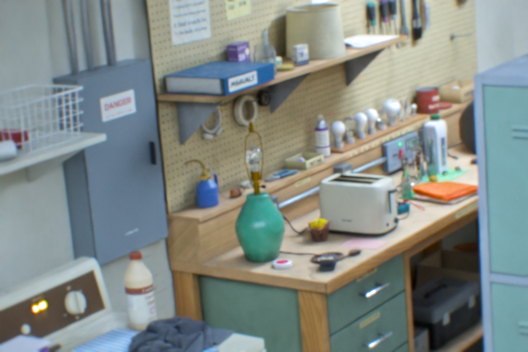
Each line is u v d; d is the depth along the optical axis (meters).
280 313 4.514
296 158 5.208
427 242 4.935
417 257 6.204
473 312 5.642
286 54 5.062
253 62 4.657
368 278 4.588
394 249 4.644
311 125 5.317
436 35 6.103
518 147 2.721
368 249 4.611
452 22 6.220
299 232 4.845
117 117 4.274
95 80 4.176
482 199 2.801
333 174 5.245
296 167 5.116
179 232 4.623
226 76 4.414
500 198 2.775
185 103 4.589
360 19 5.554
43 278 3.960
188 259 4.630
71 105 3.945
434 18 6.074
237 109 4.861
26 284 3.916
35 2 4.079
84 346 3.843
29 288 3.895
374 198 4.707
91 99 4.168
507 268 2.807
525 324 2.813
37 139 3.771
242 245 4.561
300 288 4.369
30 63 4.082
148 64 4.377
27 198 4.118
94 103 4.181
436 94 5.902
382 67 5.732
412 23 5.913
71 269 4.038
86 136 3.930
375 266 4.546
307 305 4.384
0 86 3.989
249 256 4.564
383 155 5.533
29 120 3.732
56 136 3.944
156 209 4.470
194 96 4.433
